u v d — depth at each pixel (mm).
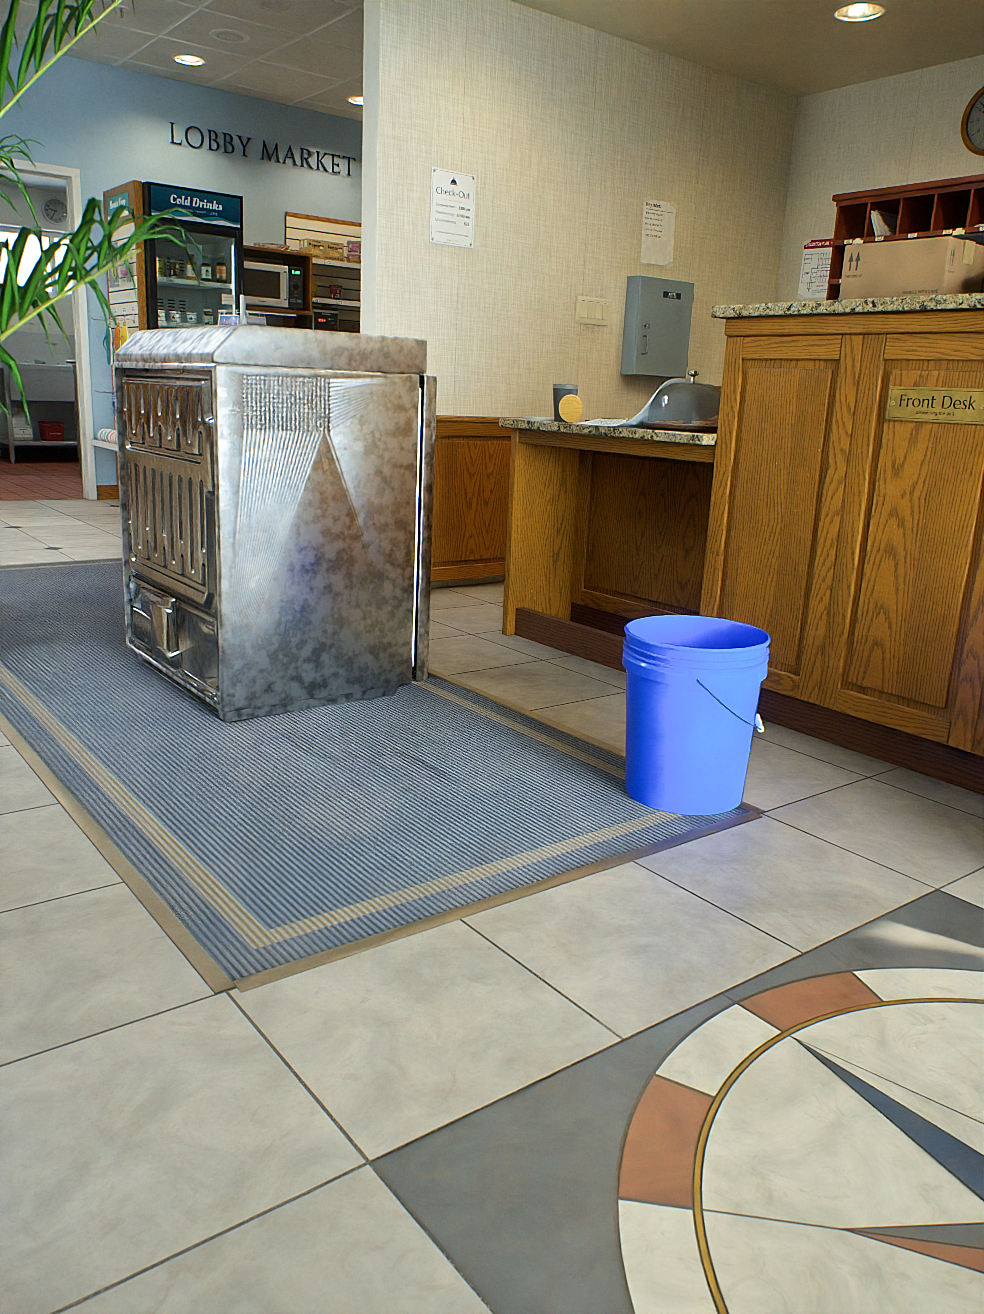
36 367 9247
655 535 3383
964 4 3848
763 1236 1061
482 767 2345
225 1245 1020
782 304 2491
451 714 2717
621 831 2033
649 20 4157
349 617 2683
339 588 2645
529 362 4472
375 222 3891
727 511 2773
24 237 776
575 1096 1260
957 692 2299
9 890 1696
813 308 2423
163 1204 1067
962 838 2075
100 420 6885
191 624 2666
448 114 3963
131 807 2041
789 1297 990
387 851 1900
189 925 1613
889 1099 1278
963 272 2281
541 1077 1292
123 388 2873
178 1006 1404
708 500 3185
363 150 3899
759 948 1621
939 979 1556
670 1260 1026
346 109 7229
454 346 4219
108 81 6451
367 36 3788
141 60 6298
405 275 4008
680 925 1681
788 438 2584
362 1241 1032
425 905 1708
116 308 6612
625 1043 1368
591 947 1602
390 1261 1010
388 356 2594
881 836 2066
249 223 7194
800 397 2542
